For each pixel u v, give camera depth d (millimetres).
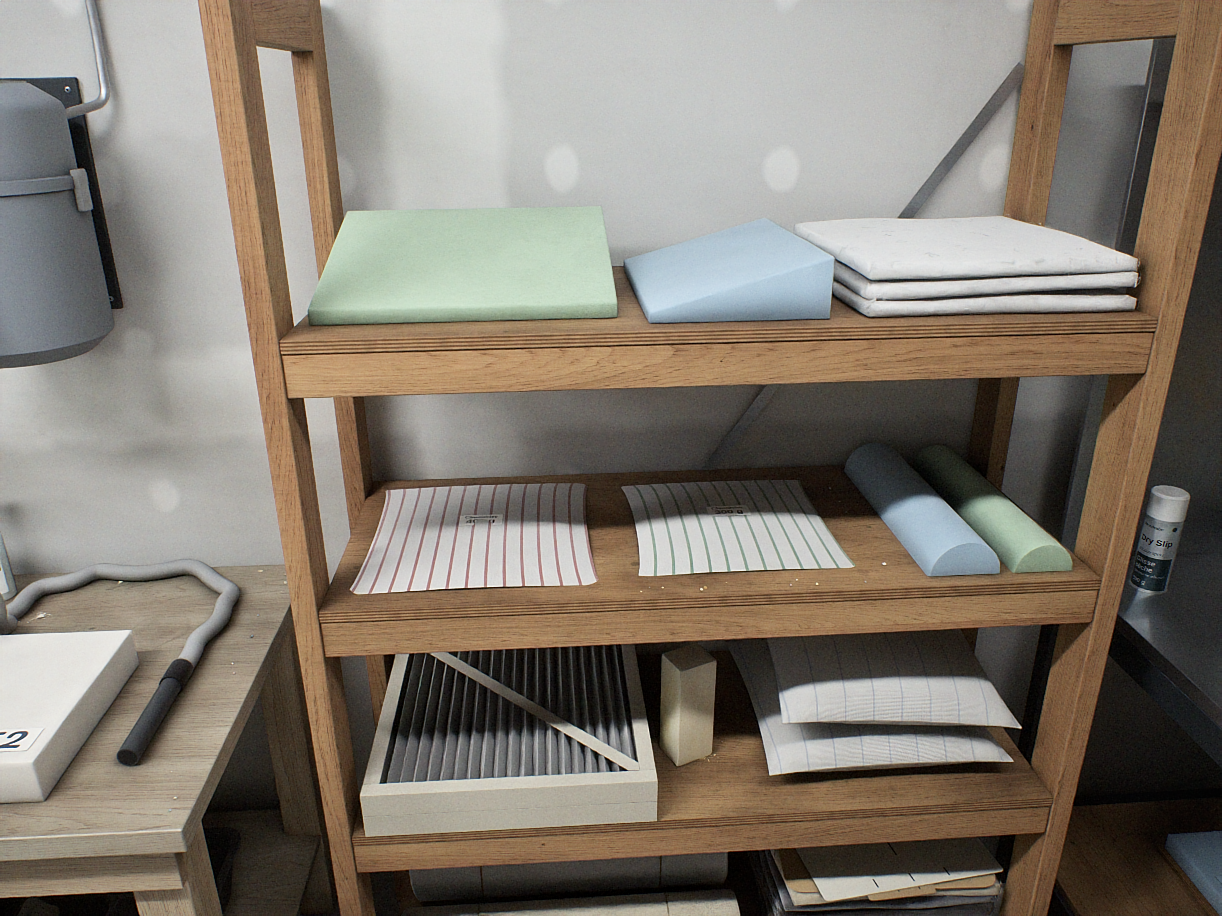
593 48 1590
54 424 1776
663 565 1489
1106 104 1678
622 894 1985
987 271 1285
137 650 1605
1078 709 1535
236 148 1129
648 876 1900
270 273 1197
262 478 1844
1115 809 2120
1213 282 1677
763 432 1876
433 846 1561
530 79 1602
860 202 1717
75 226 1471
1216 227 1640
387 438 1830
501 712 1717
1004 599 1449
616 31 1582
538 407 1826
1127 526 1410
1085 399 1761
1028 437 1918
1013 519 1536
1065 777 1589
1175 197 1246
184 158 1614
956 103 1662
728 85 1626
